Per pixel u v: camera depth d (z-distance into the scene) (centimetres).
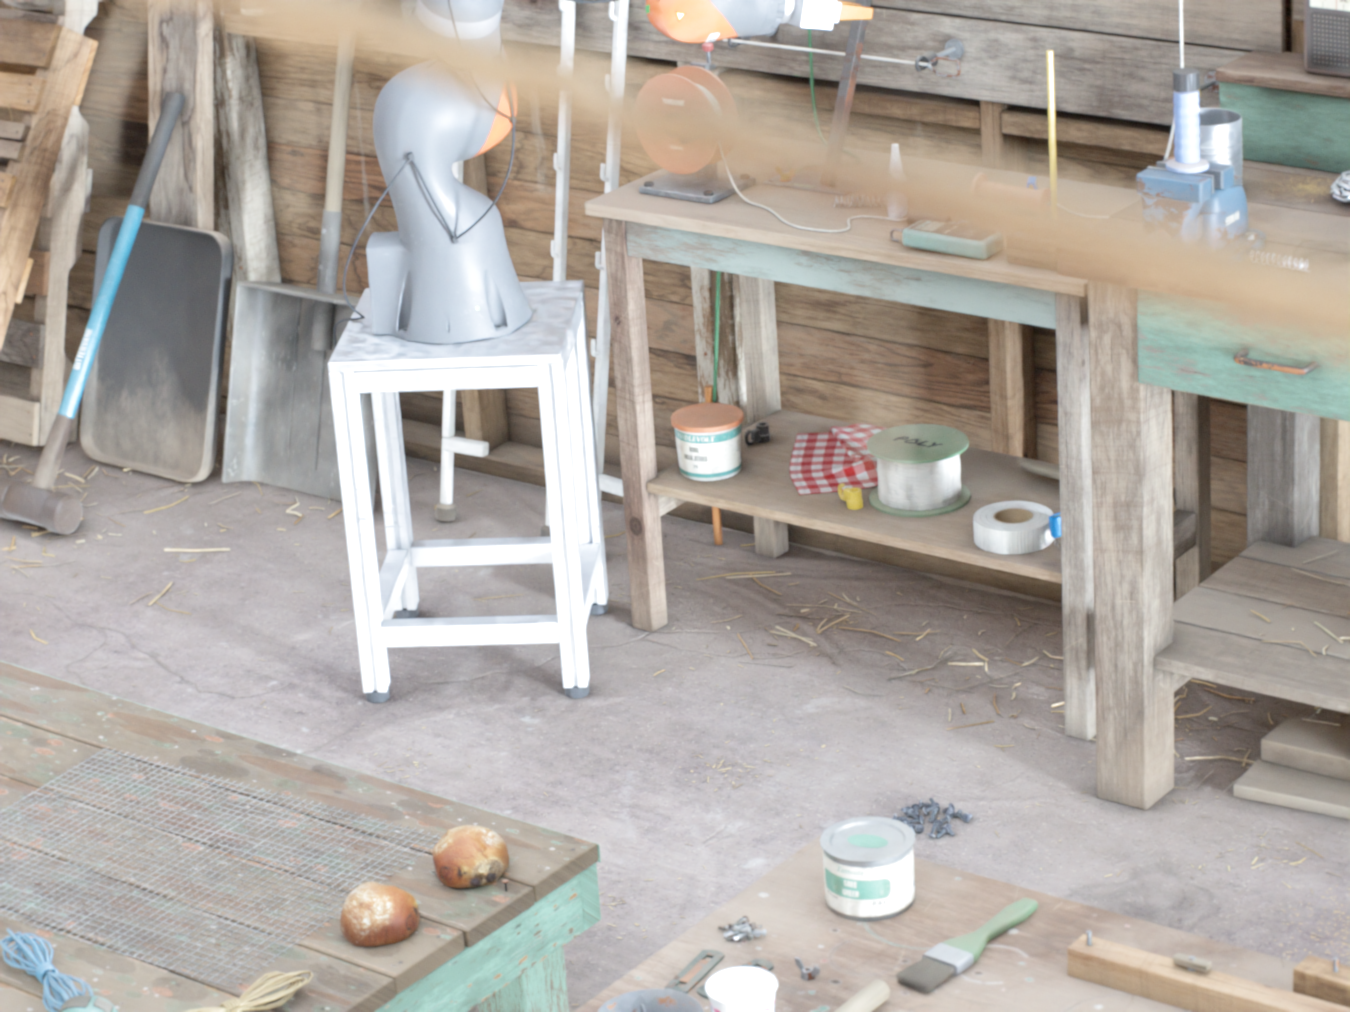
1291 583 524.0
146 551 634.2
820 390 612.7
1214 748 528.3
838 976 388.2
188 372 666.1
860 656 569.7
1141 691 503.1
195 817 459.0
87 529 646.6
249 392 660.2
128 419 676.9
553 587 605.7
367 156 663.0
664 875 501.8
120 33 694.6
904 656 568.5
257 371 660.1
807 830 512.2
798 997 384.4
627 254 559.0
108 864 446.8
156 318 670.8
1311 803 505.2
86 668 585.5
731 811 519.8
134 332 674.7
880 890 398.1
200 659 586.1
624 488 576.7
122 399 677.7
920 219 45.9
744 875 500.2
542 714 556.6
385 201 663.8
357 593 557.3
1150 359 481.4
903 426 563.4
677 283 625.1
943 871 410.1
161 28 658.7
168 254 667.9
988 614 582.2
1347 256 469.0
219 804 462.0
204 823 457.1
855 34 552.9
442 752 545.7
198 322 663.8
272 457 661.2
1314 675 492.5
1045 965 387.1
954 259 516.7
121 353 677.2
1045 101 548.4
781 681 562.5
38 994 415.6
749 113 49.4
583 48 604.9
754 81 586.3
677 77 548.6
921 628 578.6
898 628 579.3
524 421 661.2
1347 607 514.1
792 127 49.0
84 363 650.5
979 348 587.7
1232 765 522.4
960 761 530.4
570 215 635.2
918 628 578.7
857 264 530.3
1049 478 564.3
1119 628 501.7
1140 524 492.9
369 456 640.1
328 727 557.2
